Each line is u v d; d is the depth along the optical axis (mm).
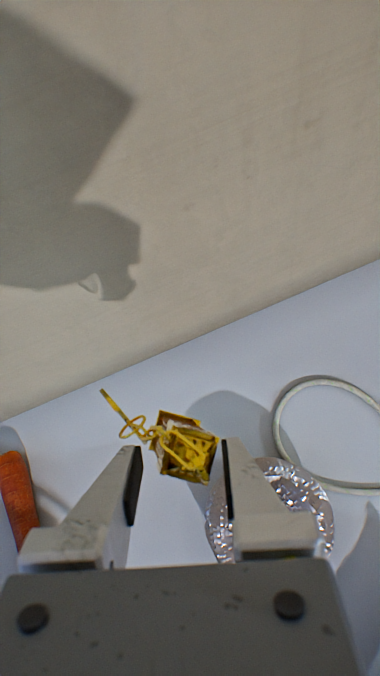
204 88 247
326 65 262
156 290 391
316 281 484
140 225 317
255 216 355
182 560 416
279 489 358
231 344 485
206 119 264
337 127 306
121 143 257
